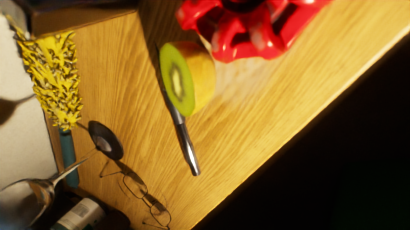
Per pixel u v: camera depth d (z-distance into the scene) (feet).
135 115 0.957
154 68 0.758
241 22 0.499
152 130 0.967
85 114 1.134
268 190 4.493
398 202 2.449
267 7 0.456
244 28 0.504
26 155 1.533
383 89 2.601
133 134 1.050
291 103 0.617
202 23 0.558
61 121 1.068
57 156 1.669
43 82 0.914
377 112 2.772
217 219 6.082
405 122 2.702
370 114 2.821
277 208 4.700
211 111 0.759
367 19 0.444
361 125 2.949
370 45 0.466
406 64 2.375
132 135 1.059
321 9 0.448
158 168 1.132
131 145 1.116
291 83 0.585
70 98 0.956
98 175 1.536
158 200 1.352
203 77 0.562
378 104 2.715
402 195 2.497
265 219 5.116
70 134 1.193
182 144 0.933
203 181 1.025
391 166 2.904
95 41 0.804
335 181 3.654
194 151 0.897
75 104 0.999
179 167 1.044
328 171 3.599
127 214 1.746
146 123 0.957
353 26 0.460
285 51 0.508
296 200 4.311
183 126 0.822
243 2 0.475
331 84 0.543
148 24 0.668
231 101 0.700
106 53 0.816
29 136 1.446
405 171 2.744
